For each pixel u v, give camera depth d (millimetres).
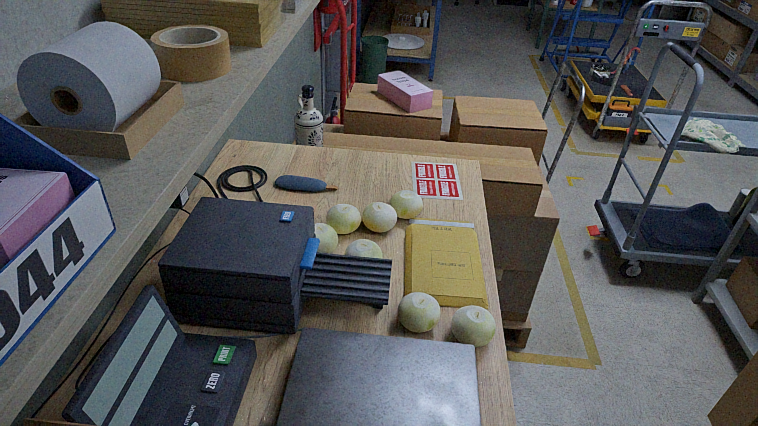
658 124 2139
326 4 2483
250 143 1466
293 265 839
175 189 506
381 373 799
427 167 1399
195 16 798
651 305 2256
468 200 1282
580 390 1882
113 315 927
